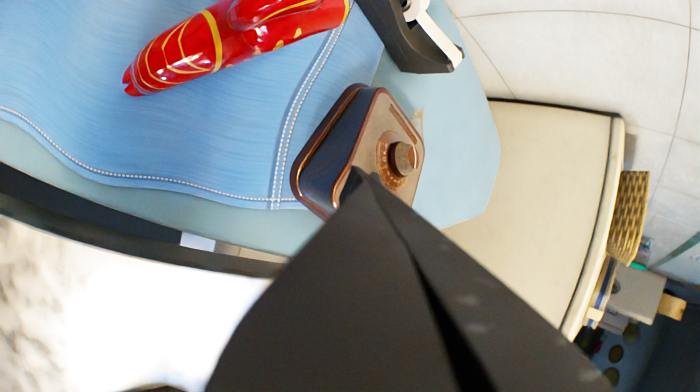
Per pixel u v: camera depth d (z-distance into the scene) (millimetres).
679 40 141
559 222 452
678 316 1102
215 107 222
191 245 877
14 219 115
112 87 167
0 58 84
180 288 215
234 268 262
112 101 169
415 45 277
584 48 311
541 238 474
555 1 268
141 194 200
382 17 264
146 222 693
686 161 302
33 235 128
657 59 204
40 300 133
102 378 172
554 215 463
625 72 284
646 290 1488
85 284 162
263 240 273
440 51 281
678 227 564
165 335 211
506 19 364
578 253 407
